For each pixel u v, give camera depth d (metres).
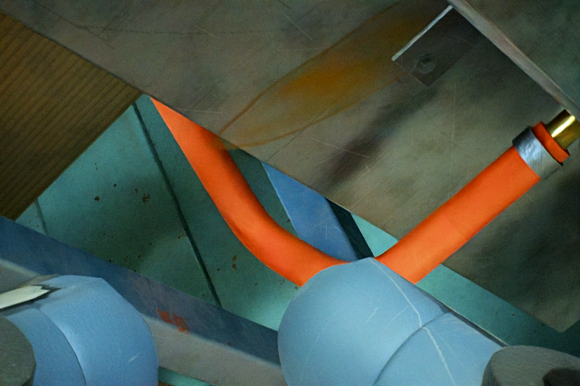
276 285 0.896
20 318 0.101
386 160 0.461
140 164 1.042
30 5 0.346
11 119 0.775
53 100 0.777
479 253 0.533
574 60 0.316
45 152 0.808
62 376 0.100
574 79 0.322
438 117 0.453
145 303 0.408
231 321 0.451
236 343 0.442
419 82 0.435
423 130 0.456
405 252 0.418
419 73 0.428
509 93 0.459
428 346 0.100
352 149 0.448
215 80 0.396
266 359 0.452
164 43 0.376
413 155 0.465
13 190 0.822
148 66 0.381
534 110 0.473
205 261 0.951
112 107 0.801
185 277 0.959
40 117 0.783
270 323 0.887
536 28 0.301
